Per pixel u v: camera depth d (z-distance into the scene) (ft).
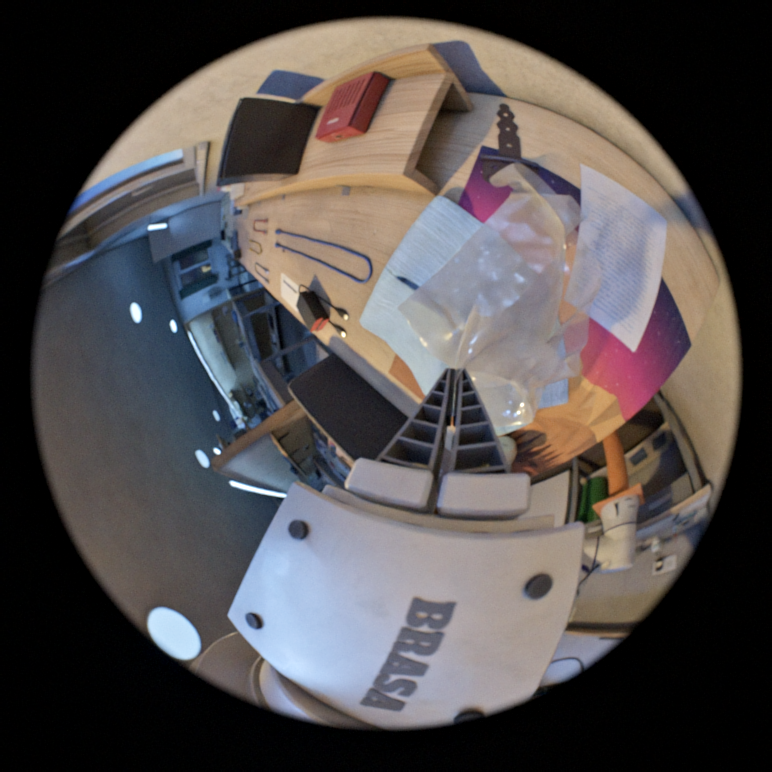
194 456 5.084
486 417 0.194
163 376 4.821
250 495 9.174
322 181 0.562
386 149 0.287
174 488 2.190
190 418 6.886
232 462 3.094
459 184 0.433
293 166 0.445
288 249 1.375
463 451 0.172
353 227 0.882
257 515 7.509
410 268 0.749
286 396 4.786
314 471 10.582
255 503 8.849
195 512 2.485
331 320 1.494
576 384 0.519
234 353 8.762
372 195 0.683
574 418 0.566
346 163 0.387
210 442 8.405
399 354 1.181
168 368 5.777
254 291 7.626
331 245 1.042
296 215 1.086
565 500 1.912
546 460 0.764
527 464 0.881
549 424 0.692
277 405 5.427
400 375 1.283
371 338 1.290
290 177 0.554
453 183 0.444
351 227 0.889
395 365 1.267
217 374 8.226
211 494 4.469
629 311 0.194
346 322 1.379
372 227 0.816
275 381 4.970
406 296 0.882
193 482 3.657
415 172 0.359
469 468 0.202
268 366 5.220
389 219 0.733
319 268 1.263
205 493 4.033
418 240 0.653
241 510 6.138
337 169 0.423
